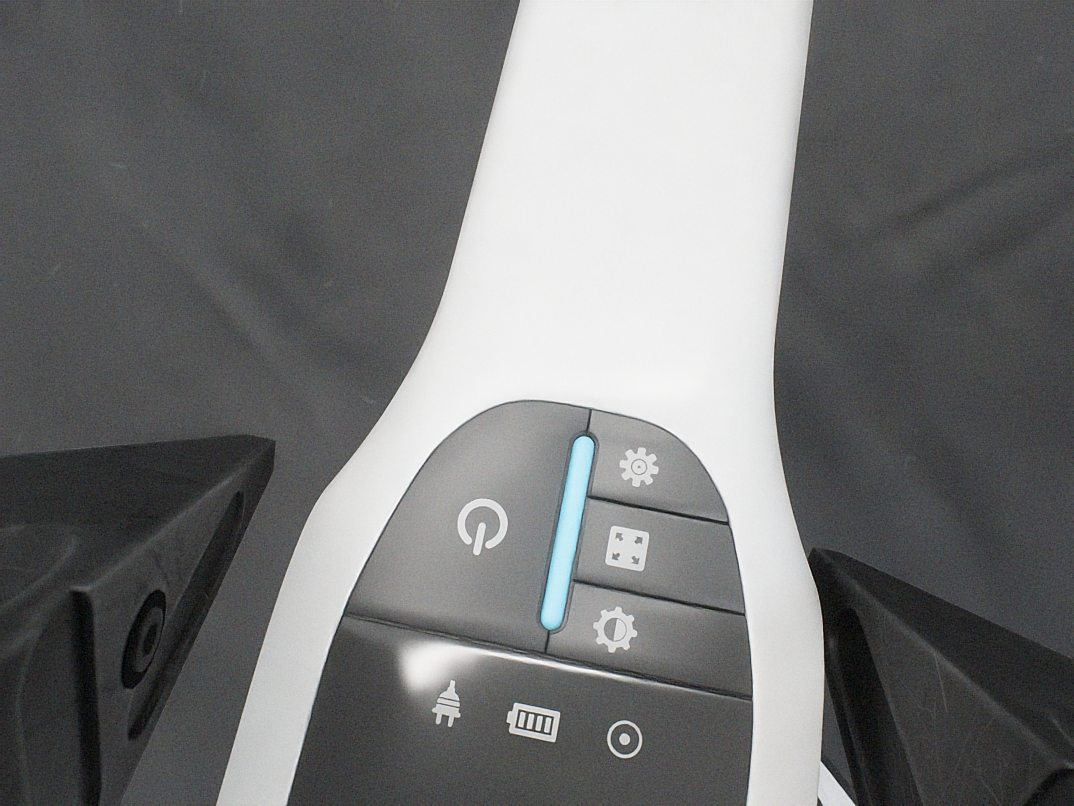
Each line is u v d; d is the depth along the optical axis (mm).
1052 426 212
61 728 60
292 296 233
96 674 62
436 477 94
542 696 88
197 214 238
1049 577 209
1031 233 216
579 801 85
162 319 237
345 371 230
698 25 112
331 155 234
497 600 91
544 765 86
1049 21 219
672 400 95
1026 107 218
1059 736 68
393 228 232
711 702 88
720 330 98
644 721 88
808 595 98
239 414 233
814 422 213
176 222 239
